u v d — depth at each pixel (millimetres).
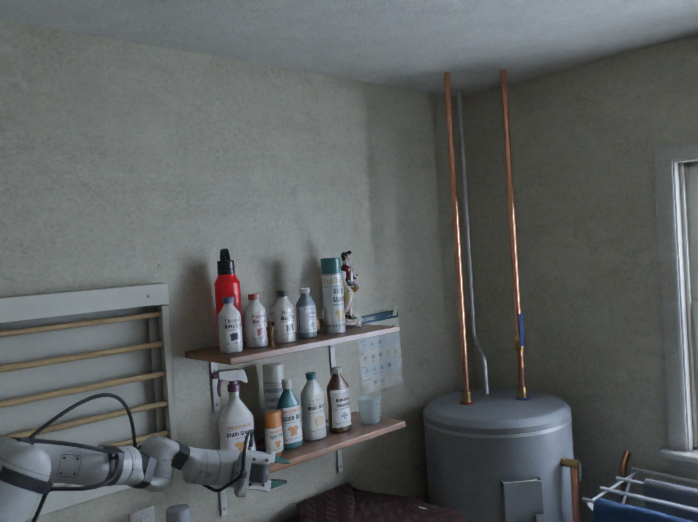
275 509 2075
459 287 2314
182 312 1875
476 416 2166
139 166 1799
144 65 1817
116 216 1752
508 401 2315
